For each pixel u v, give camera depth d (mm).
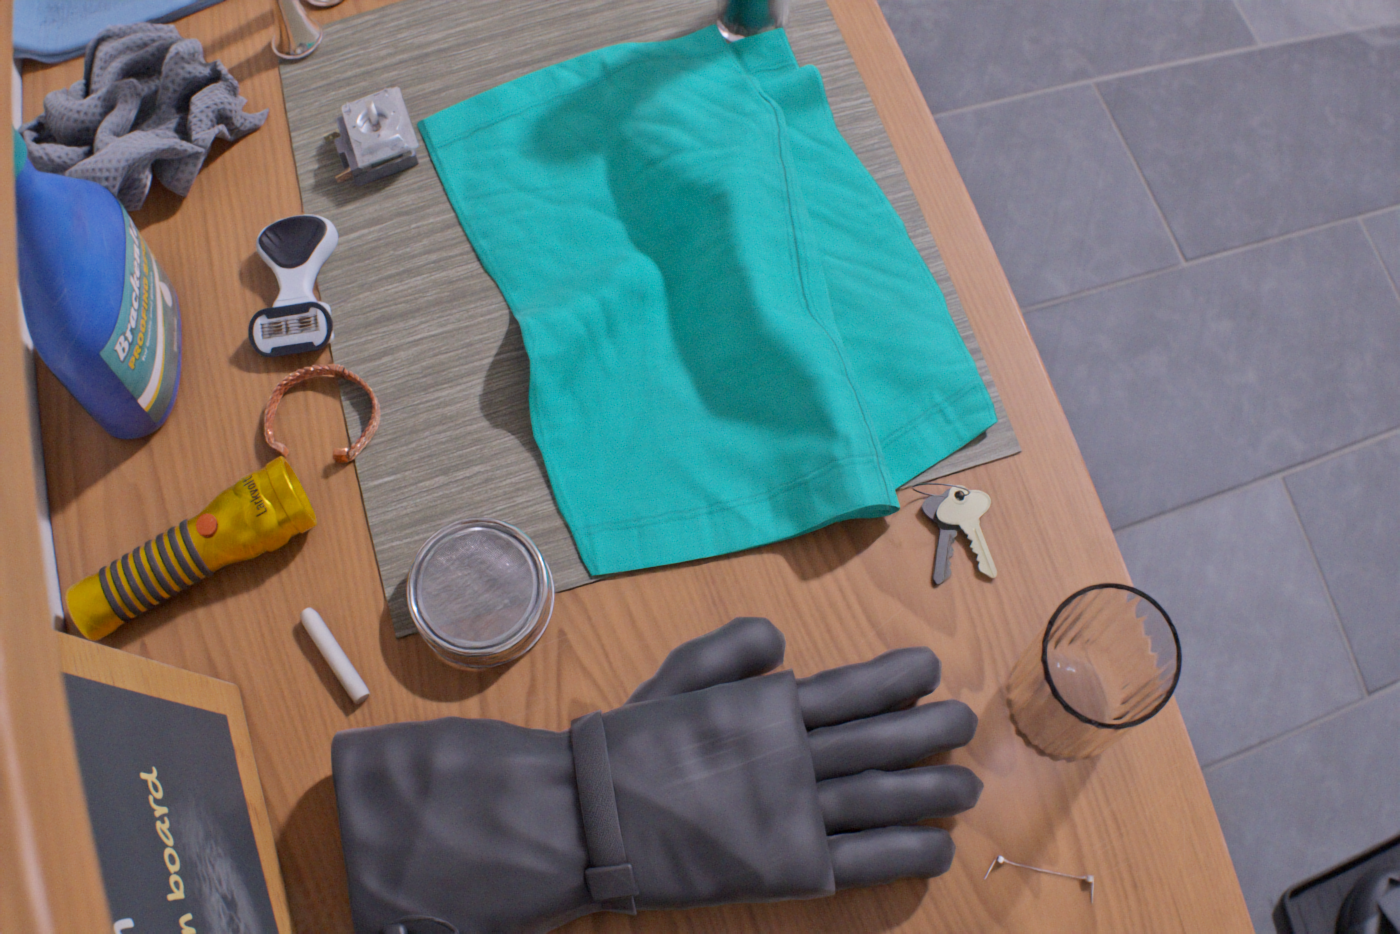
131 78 843
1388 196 1858
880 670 680
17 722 208
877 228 801
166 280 771
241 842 649
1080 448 1724
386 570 735
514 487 751
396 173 823
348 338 784
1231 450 1720
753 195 756
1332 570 1660
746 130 775
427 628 703
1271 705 1600
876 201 807
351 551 741
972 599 727
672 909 638
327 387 775
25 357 776
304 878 678
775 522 736
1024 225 1838
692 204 774
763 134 776
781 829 636
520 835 632
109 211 687
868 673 680
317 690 714
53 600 723
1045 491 747
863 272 790
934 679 685
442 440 761
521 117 832
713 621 725
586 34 857
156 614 729
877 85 842
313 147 832
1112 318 1787
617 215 805
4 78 278
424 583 711
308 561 739
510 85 841
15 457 241
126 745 591
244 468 759
